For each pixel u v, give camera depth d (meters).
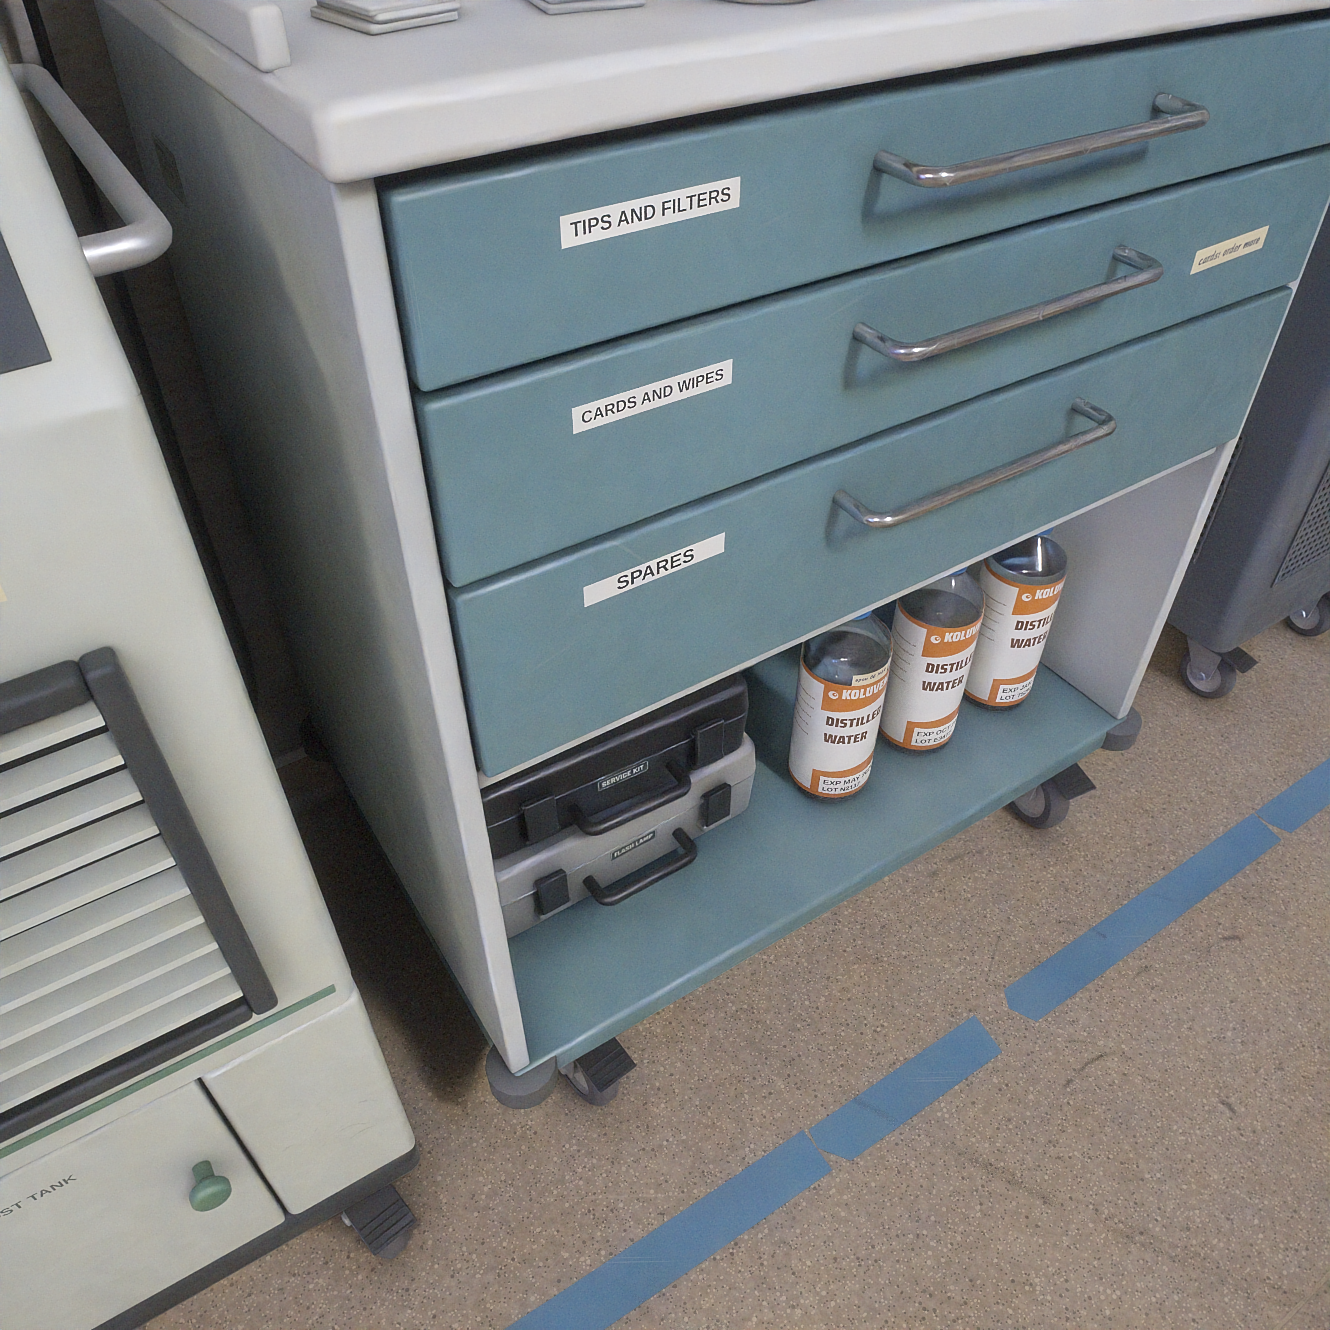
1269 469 1.180
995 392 0.706
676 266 0.502
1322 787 1.315
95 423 0.386
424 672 0.581
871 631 1.297
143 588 0.434
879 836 1.067
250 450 0.825
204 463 0.996
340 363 0.489
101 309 0.393
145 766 0.465
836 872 1.035
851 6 0.490
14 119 0.383
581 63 0.415
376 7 0.443
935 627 1.022
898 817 1.085
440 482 0.499
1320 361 1.086
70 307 0.383
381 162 0.392
